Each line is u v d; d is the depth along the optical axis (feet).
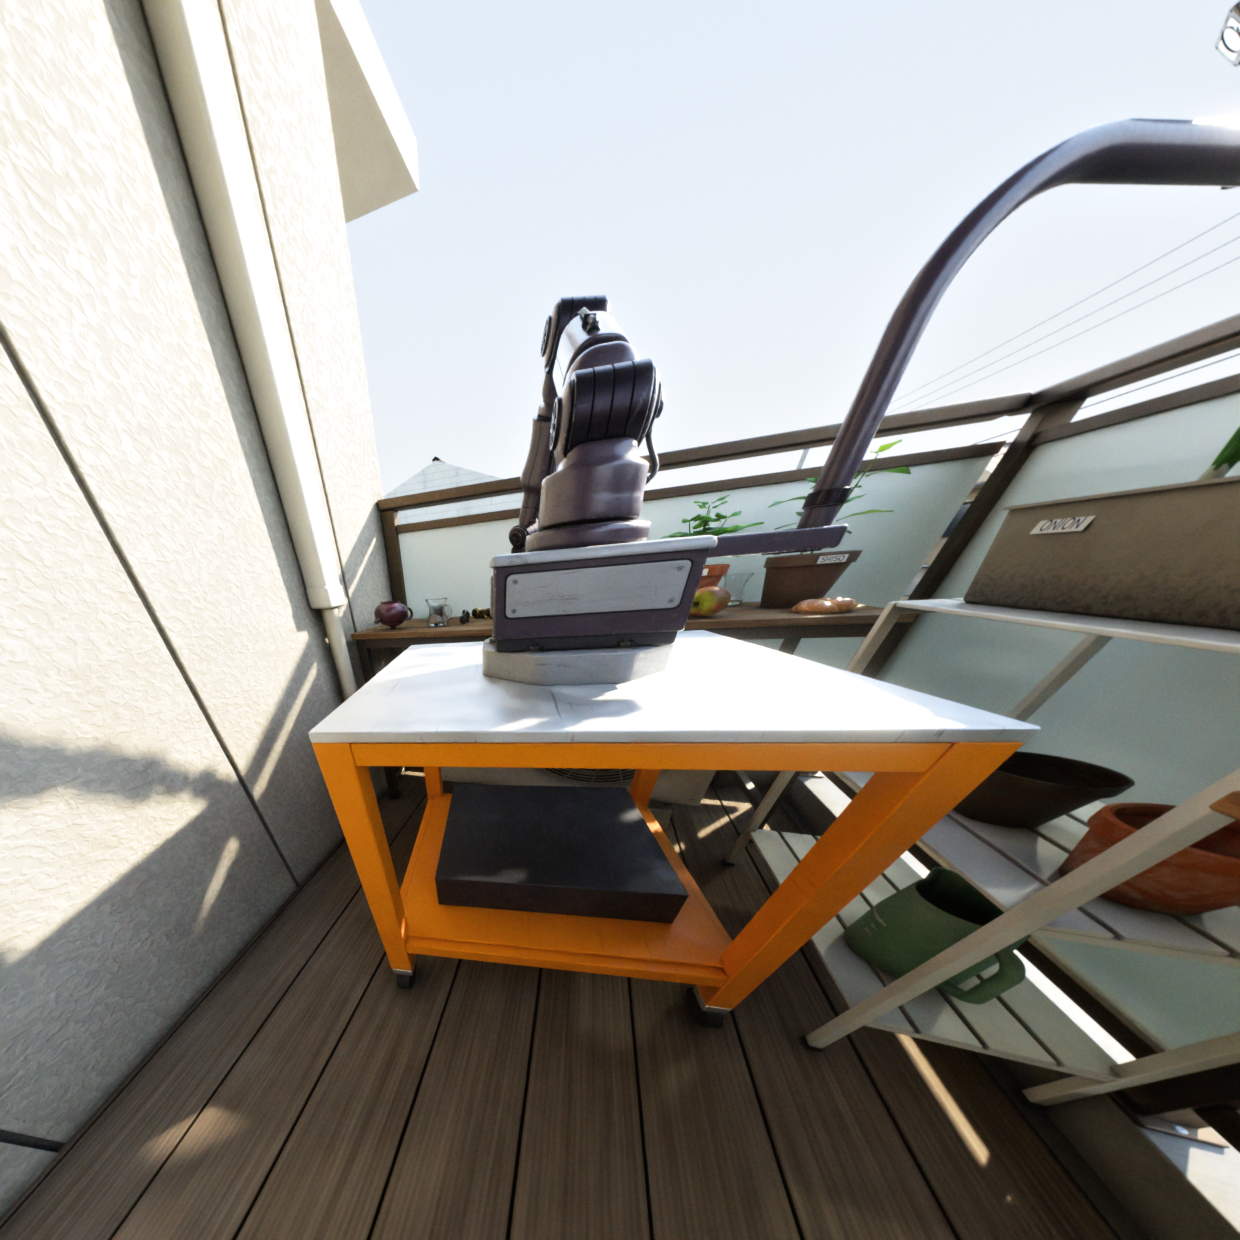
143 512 1.820
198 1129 1.925
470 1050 2.148
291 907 3.219
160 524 1.899
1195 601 1.066
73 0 1.370
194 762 2.269
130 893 2.027
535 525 2.478
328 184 2.578
